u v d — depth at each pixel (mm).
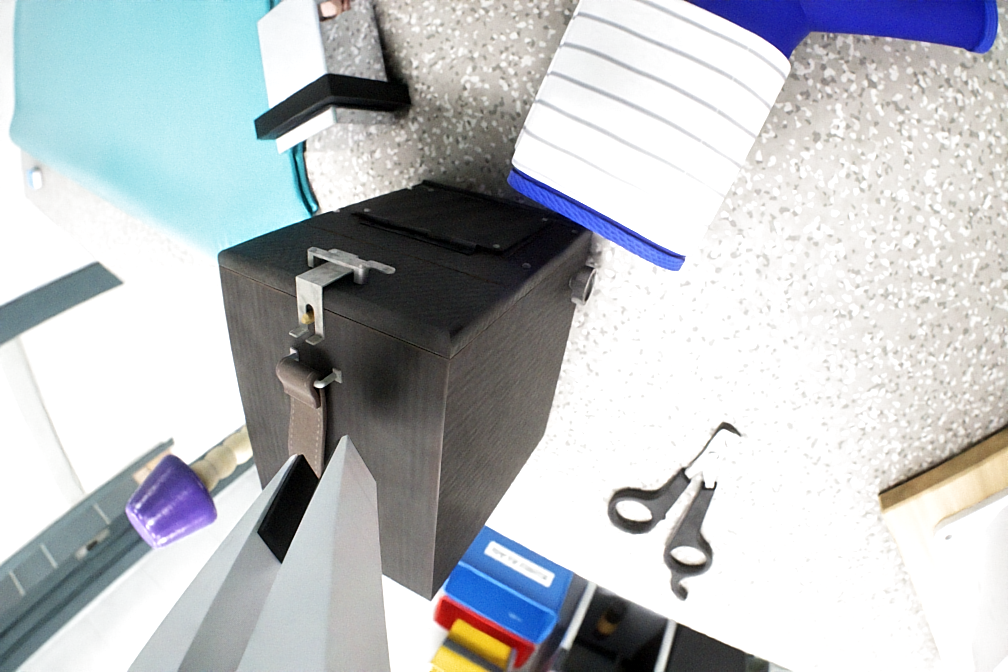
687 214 144
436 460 138
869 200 153
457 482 158
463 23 189
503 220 192
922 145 133
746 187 174
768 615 265
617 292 219
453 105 210
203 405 2453
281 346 147
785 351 196
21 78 393
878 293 166
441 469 140
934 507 174
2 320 713
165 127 290
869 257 162
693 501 245
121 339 2287
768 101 126
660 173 140
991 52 101
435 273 146
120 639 1176
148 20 252
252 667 56
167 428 2871
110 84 302
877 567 216
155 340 2432
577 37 136
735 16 115
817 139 153
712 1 116
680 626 1305
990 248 134
